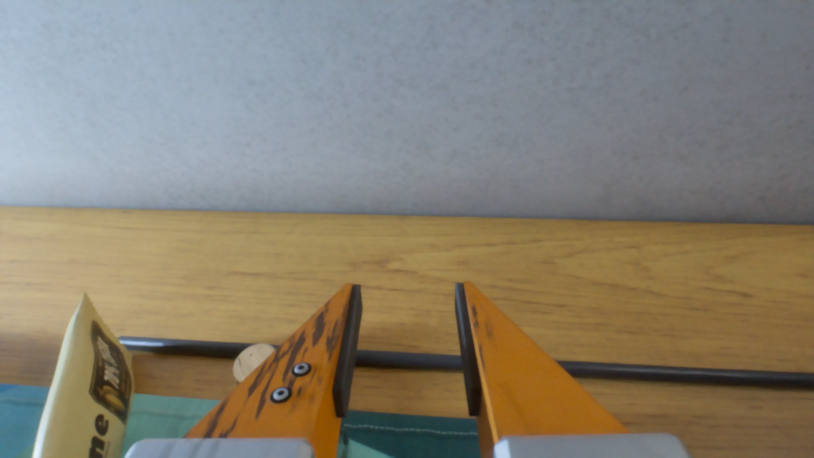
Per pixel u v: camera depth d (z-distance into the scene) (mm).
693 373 234
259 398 70
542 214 343
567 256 311
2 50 285
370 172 329
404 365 250
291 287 303
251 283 307
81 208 380
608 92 269
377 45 261
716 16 233
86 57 283
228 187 353
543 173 316
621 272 298
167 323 285
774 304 273
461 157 312
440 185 332
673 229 326
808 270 291
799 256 301
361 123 300
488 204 341
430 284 299
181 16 259
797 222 326
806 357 246
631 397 235
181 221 361
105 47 277
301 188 347
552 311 278
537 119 286
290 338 85
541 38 250
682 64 252
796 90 257
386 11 247
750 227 323
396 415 233
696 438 217
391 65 269
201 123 312
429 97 282
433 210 350
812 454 209
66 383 191
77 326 213
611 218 339
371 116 295
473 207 344
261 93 291
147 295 304
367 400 241
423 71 270
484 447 75
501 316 91
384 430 228
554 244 321
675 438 58
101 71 290
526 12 241
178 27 264
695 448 214
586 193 325
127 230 356
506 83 271
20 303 304
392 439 224
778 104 264
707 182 308
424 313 282
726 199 317
